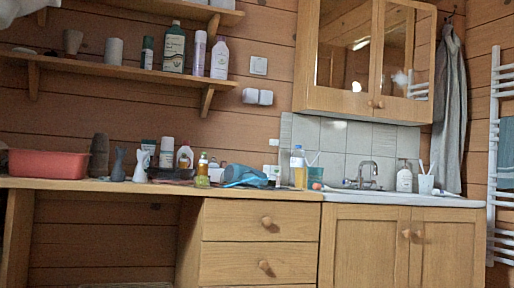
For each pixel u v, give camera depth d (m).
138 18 1.829
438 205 1.742
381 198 1.651
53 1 1.106
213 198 1.444
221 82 1.760
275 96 2.023
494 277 2.110
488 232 2.080
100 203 1.748
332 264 1.584
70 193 1.683
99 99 1.763
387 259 1.673
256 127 1.986
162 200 1.800
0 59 1.650
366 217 1.640
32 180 1.252
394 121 2.123
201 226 1.446
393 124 2.228
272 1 2.038
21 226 1.420
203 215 1.438
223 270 1.446
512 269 2.023
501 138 2.026
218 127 1.926
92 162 1.526
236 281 1.459
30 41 1.687
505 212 2.085
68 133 1.719
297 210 1.545
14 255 1.342
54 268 1.682
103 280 1.740
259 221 1.495
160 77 1.707
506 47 2.160
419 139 2.277
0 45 1.651
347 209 1.614
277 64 2.033
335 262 1.597
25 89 1.677
